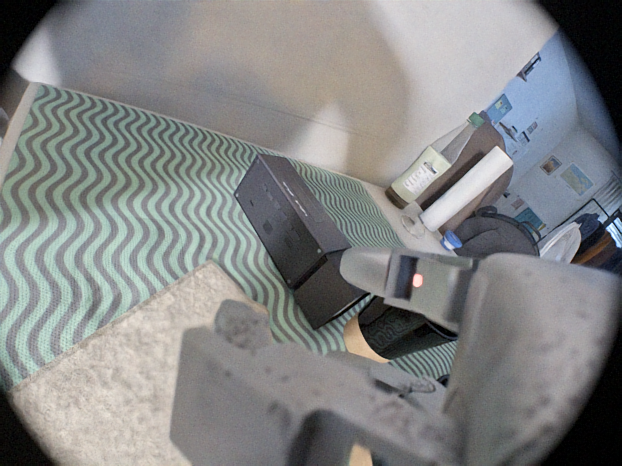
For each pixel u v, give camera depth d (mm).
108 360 172
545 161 4923
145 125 354
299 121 538
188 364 58
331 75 485
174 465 153
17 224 189
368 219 559
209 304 243
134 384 173
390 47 478
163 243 258
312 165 575
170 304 223
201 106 445
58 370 152
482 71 595
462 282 95
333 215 486
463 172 870
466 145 866
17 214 193
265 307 264
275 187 311
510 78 643
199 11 339
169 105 424
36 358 149
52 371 149
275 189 311
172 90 408
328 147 618
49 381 145
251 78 439
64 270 192
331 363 60
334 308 271
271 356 58
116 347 180
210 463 51
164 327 209
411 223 696
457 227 904
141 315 204
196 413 55
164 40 351
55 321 169
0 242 174
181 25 345
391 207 687
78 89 352
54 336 163
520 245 840
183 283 242
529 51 588
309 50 436
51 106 279
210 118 467
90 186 250
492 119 3414
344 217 505
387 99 571
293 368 54
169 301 224
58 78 329
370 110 578
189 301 234
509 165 620
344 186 600
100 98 340
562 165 4697
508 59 590
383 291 131
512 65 609
